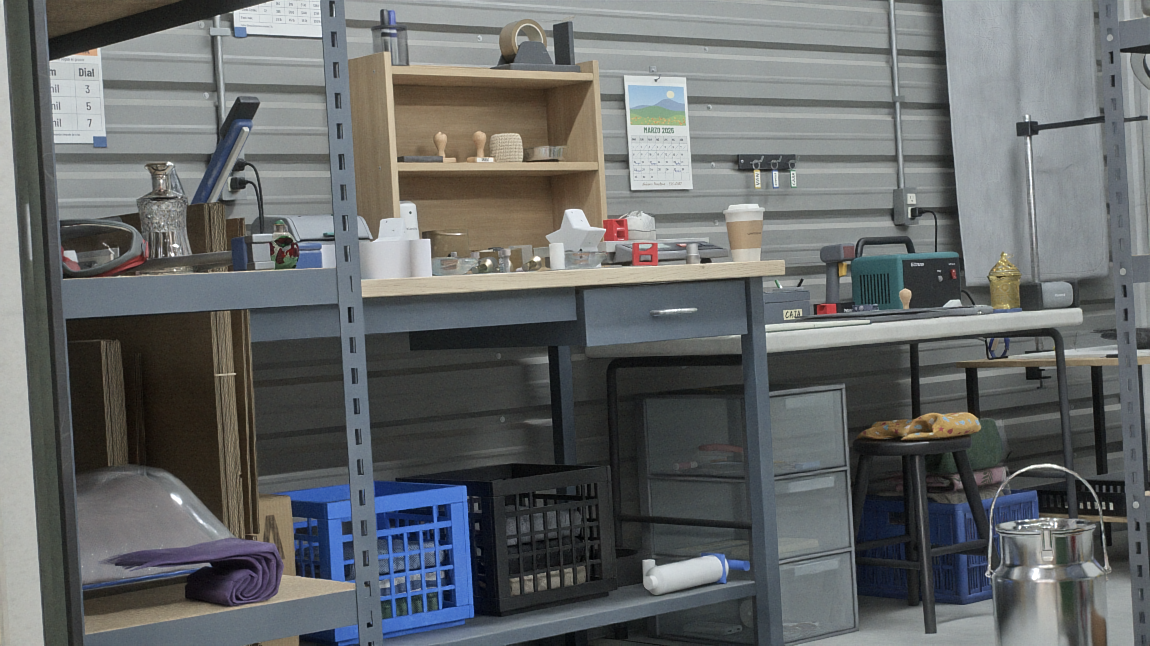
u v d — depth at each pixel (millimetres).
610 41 5191
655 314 4200
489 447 4873
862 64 5800
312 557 3991
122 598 2587
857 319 4971
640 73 5227
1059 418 6355
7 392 2125
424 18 4783
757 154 5493
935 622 4868
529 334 4236
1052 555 3937
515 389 4929
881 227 5828
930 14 6015
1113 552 6058
